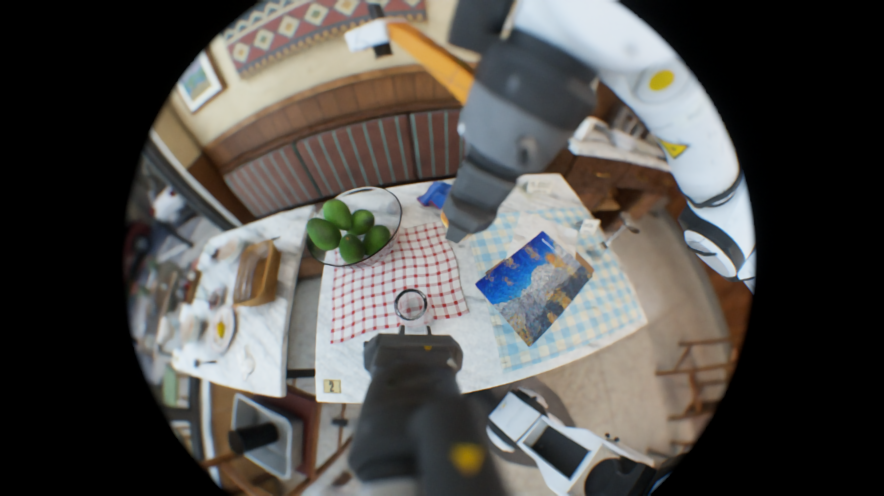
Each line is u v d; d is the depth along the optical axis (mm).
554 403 722
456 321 421
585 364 933
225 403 539
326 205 410
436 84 694
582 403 811
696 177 65
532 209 590
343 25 373
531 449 314
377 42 79
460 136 892
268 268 440
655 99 53
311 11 273
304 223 604
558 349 370
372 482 53
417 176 1161
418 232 552
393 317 428
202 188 602
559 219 566
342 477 597
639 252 1324
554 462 257
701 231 84
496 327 408
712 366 367
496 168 137
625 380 825
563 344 375
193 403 353
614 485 117
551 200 614
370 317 429
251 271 487
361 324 421
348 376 360
